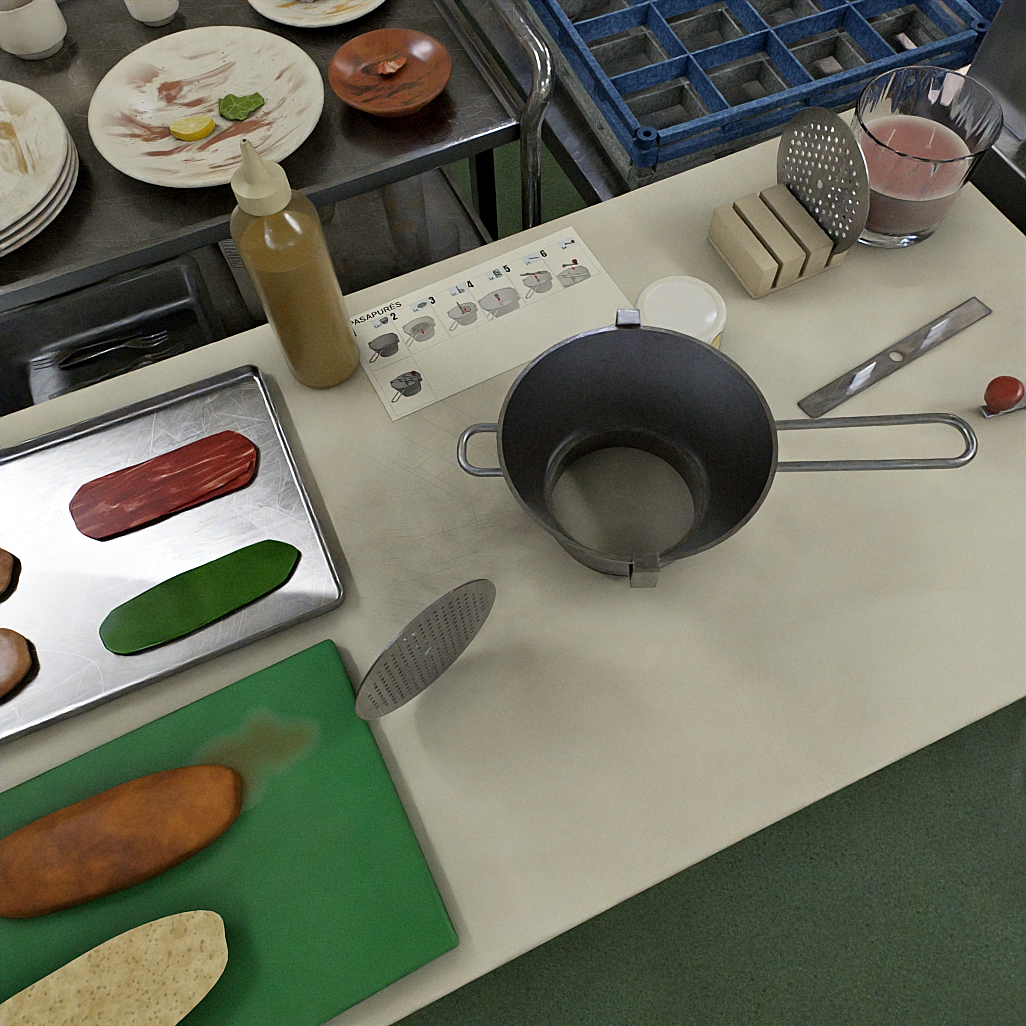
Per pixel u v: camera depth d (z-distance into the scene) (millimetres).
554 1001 1351
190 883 592
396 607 696
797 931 1386
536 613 690
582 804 622
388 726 652
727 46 1150
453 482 748
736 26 1225
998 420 761
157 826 584
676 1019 1336
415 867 592
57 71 1074
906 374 786
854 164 747
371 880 589
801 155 807
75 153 976
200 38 1046
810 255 808
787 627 679
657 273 850
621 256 861
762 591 693
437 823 619
